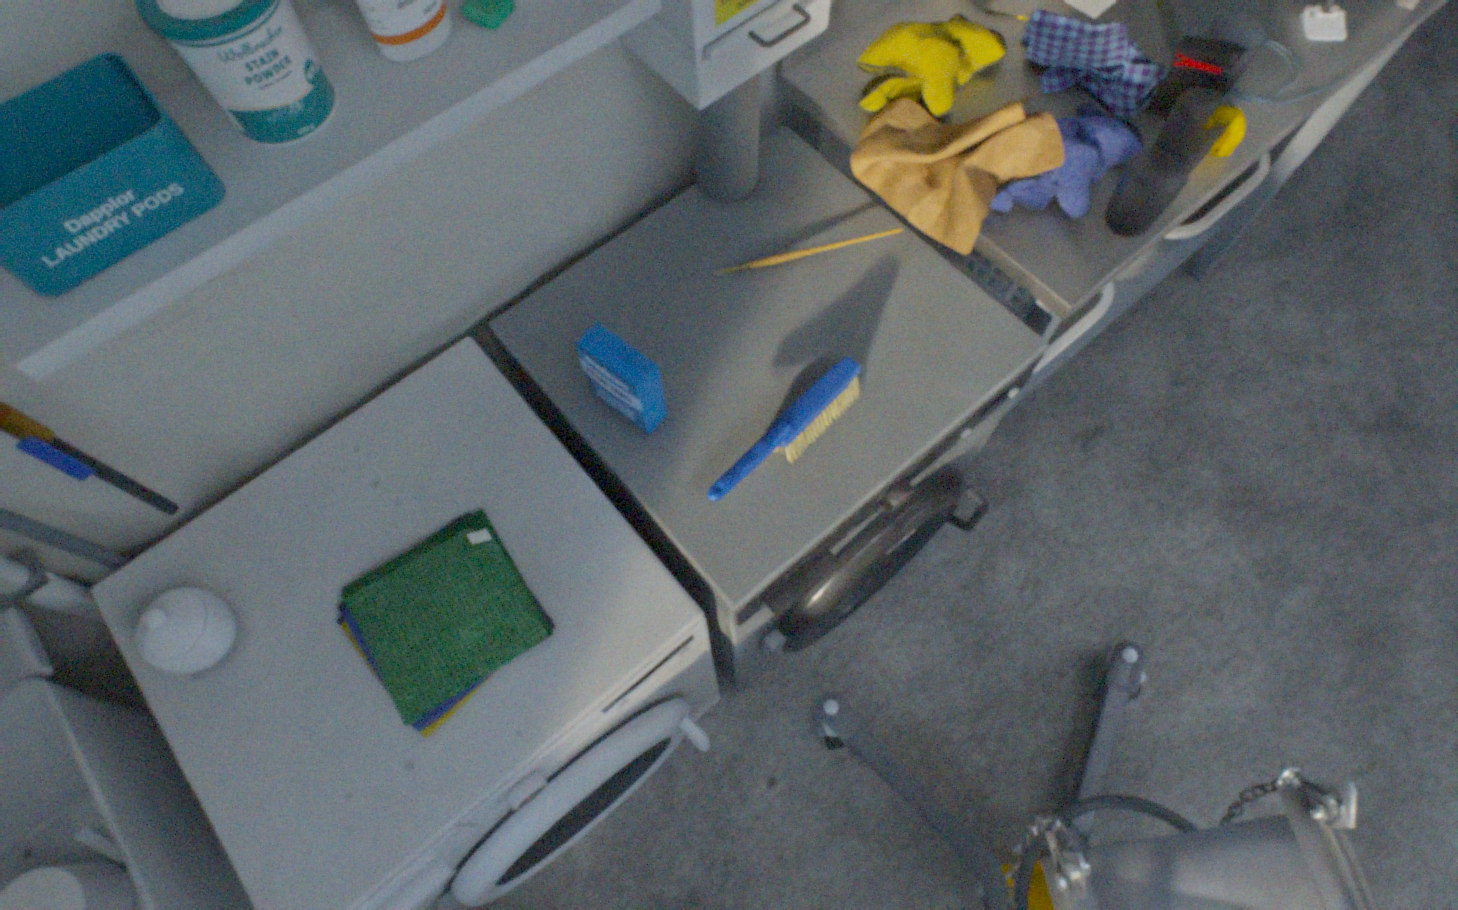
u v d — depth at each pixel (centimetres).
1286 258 226.6
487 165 111.2
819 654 186.4
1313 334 216.5
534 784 102.6
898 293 124.6
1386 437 204.0
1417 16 138.2
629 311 124.7
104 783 99.8
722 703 182.6
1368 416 206.5
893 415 116.2
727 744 179.1
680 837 171.8
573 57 81.4
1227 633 185.6
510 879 133.9
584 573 108.1
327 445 116.9
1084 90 133.7
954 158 122.5
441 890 122.4
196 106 77.3
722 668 167.3
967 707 180.8
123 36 73.0
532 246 128.9
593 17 80.6
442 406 119.0
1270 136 128.6
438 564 106.8
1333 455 202.5
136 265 69.8
